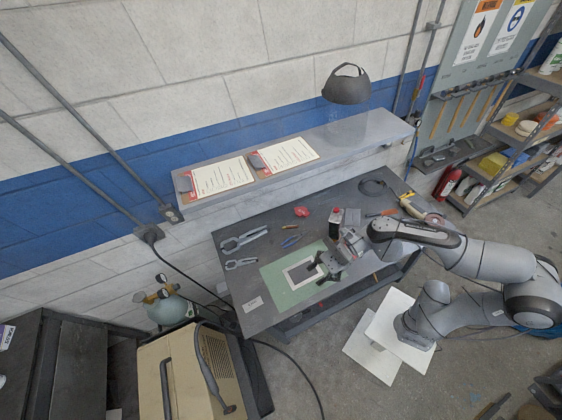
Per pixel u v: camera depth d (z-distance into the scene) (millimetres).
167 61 705
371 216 1331
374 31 926
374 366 1669
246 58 793
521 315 496
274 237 1278
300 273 1142
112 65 657
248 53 785
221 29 707
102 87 681
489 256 511
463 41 1144
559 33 1475
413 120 1357
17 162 718
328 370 1673
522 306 489
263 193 1313
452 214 2513
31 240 912
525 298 492
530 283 508
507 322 604
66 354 1166
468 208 2370
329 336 1810
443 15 1013
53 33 569
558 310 461
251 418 1161
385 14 897
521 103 1926
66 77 633
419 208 1281
